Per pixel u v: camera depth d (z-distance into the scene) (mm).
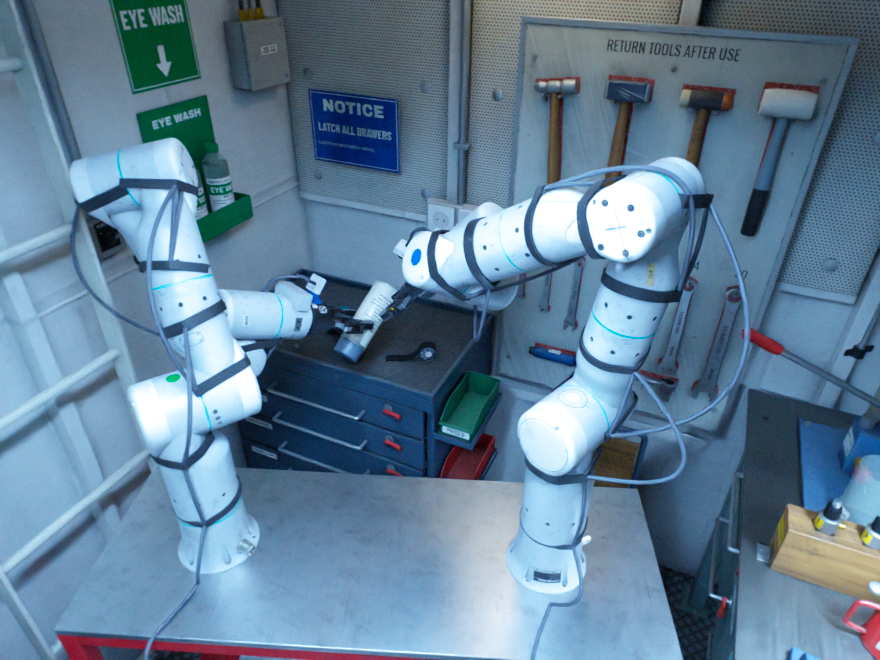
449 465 1840
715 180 1445
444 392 1656
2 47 1138
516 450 2289
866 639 1084
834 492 1372
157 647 1127
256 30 1611
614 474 1969
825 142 1381
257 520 1325
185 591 1181
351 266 2170
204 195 1584
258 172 1859
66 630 1111
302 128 1930
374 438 1761
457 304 1995
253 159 1826
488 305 1150
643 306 885
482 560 1251
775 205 1419
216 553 1204
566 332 1821
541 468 1033
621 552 1273
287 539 1285
